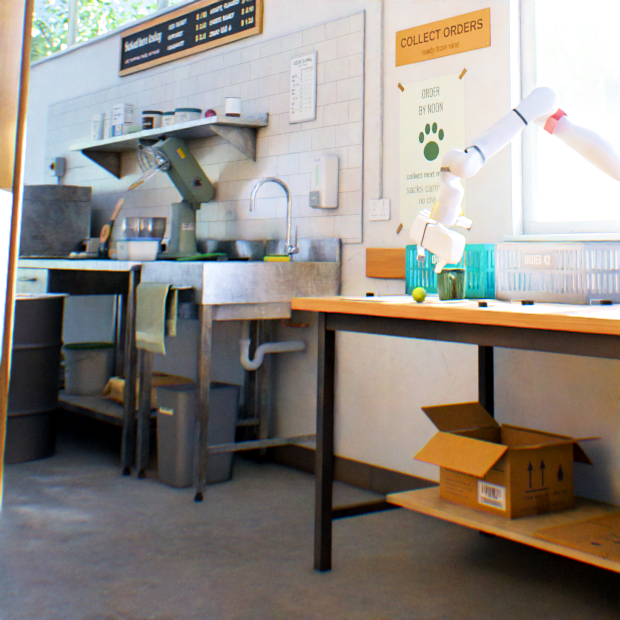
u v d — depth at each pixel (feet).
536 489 10.412
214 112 17.543
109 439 18.166
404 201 14.408
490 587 10.166
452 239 9.802
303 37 16.878
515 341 8.870
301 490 14.293
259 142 17.606
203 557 11.159
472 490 10.665
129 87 22.082
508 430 11.528
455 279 10.300
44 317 16.729
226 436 14.914
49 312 16.821
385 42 15.166
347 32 15.907
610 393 11.264
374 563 10.947
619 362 11.215
